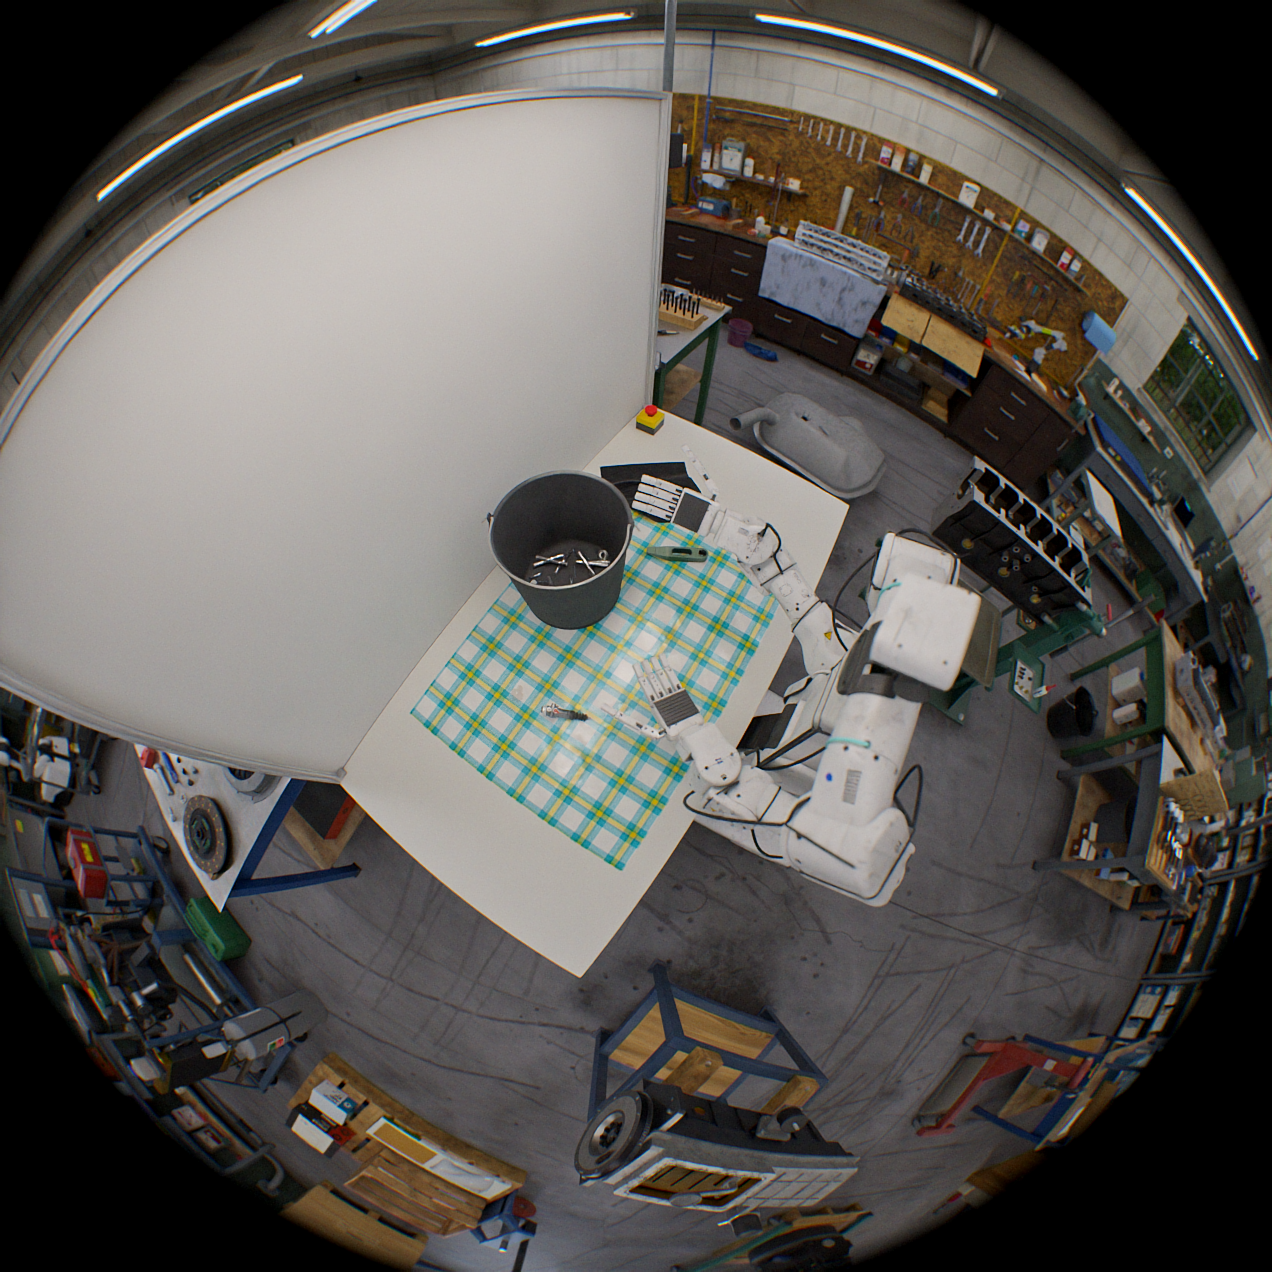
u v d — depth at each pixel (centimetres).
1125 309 84.8
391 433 59.0
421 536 79.4
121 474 21.9
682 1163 32.5
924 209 154.6
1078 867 99.7
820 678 76.8
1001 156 74.5
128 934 58.0
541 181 46.9
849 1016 115.1
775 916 140.5
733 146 180.8
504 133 34.4
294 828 131.7
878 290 197.5
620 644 102.9
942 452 249.4
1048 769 155.8
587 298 78.9
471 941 135.1
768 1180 26.3
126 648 29.0
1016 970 106.3
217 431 32.3
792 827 45.7
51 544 14.4
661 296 163.5
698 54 114.8
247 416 35.2
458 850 82.5
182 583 35.9
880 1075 94.0
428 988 123.3
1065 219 76.5
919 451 247.3
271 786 81.3
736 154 186.5
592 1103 70.3
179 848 130.7
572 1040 116.6
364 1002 115.1
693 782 73.9
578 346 87.6
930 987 115.0
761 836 122.5
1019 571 103.8
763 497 121.6
